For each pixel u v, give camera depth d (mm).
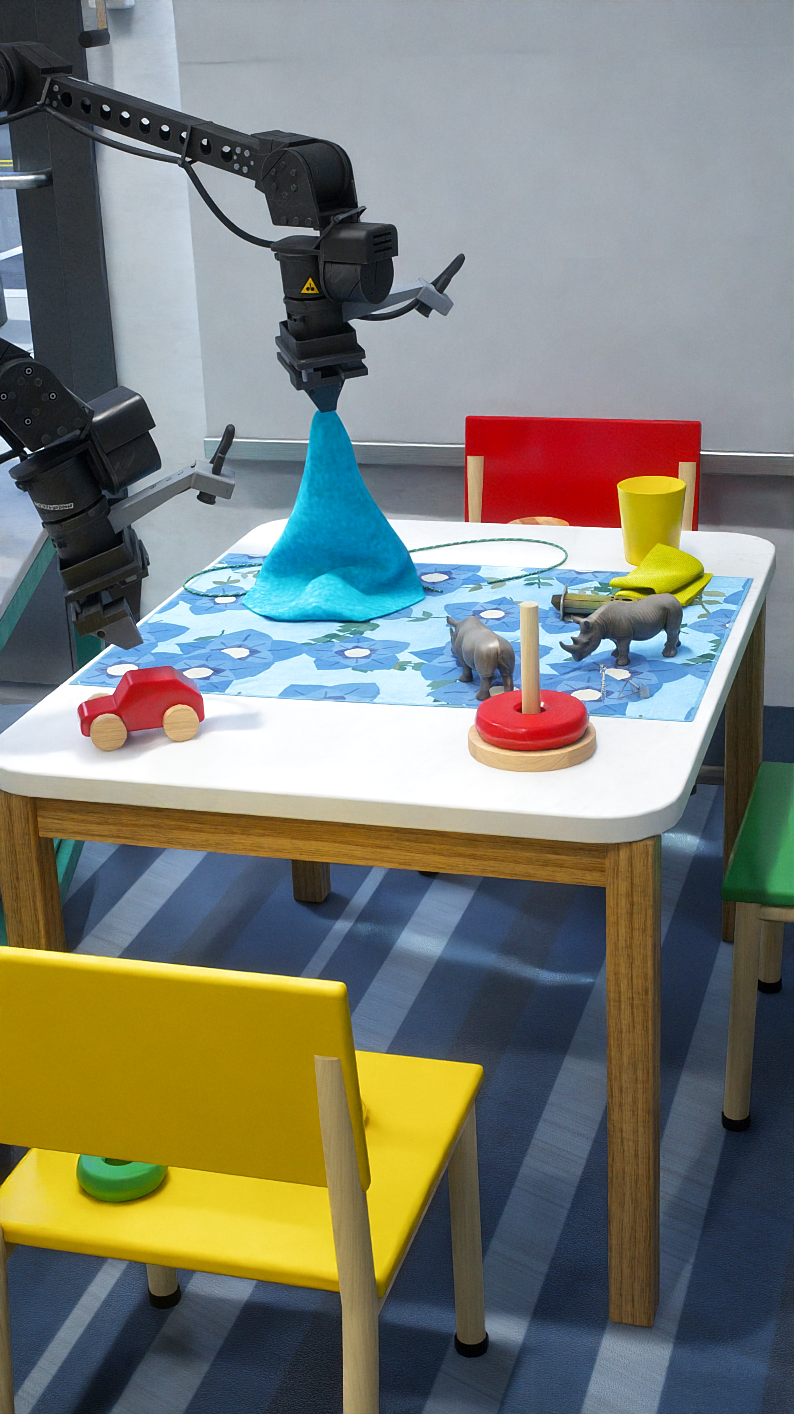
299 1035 1297
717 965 2376
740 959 1981
